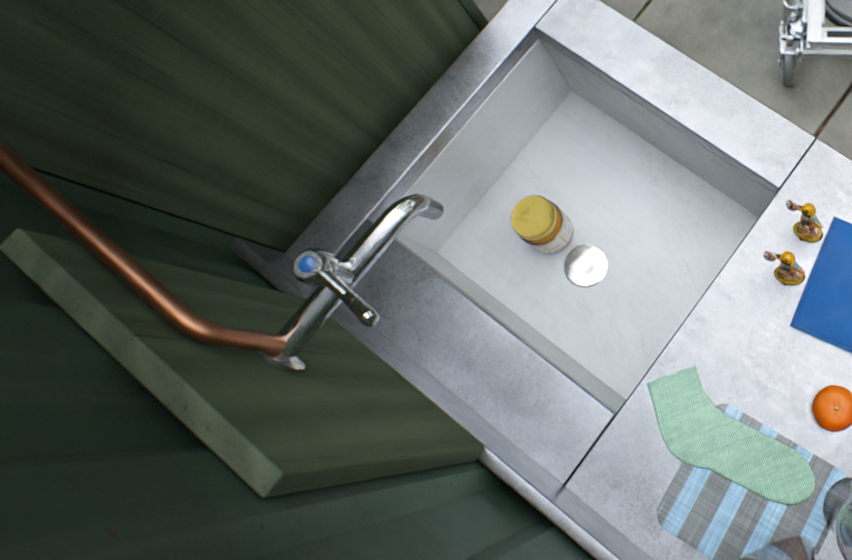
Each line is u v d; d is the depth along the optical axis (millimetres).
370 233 635
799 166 959
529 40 1055
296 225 1044
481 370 902
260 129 892
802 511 834
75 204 723
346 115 1002
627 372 1107
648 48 1022
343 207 976
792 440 858
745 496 842
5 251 509
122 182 777
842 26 1842
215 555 394
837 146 1873
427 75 1099
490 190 1207
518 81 1093
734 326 901
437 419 760
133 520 363
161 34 721
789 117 1904
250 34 805
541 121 1225
